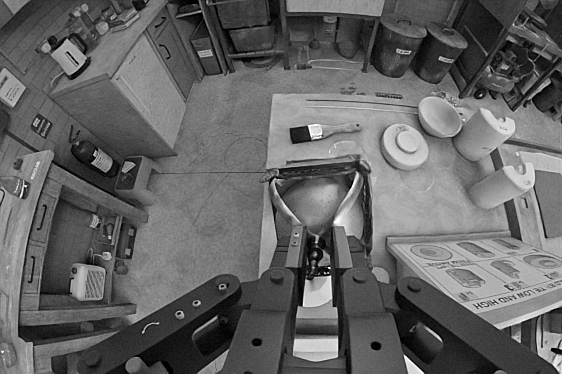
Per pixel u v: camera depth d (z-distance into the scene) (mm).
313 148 641
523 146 622
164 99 1444
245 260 1364
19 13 469
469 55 1571
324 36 2044
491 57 1242
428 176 594
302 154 635
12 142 669
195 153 1661
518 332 921
